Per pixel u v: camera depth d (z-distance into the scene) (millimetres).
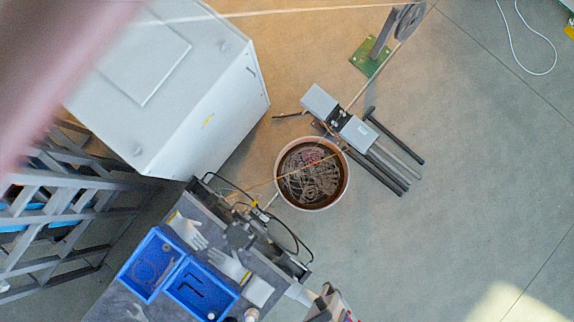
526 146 4419
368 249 4389
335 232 4395
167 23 2547
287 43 4456
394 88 4440
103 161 3502
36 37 425
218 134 3391
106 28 453
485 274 4378
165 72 2502
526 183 4407
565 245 4386
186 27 2546
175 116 2529
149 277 3100
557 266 4379
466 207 4400
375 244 4390
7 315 4369
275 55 4452
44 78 438
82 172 3730
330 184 4343
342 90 4440
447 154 4418
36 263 2939
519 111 4431
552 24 4461
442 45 4454
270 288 3090
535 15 4464
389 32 3666
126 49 2507
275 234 4395
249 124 4095
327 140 4043
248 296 3081
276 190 4409
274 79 4444
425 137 4424
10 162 458
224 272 3075
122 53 2506
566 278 4374
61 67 442
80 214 3013
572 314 4362
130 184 3501
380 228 4395
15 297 2951
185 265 3053
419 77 4443
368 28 4460
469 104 4434
